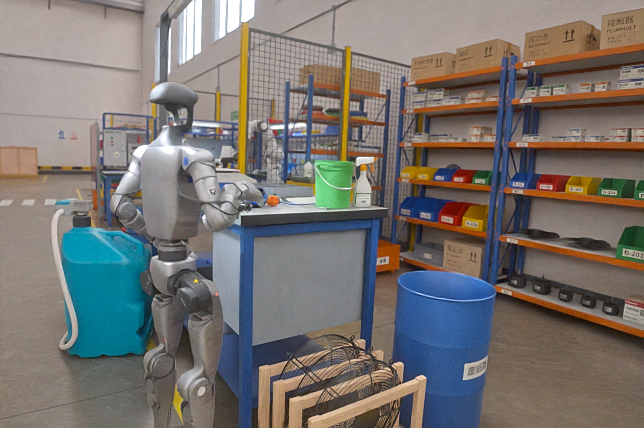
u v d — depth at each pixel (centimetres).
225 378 168.1
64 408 165.0
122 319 209.7
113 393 178.6
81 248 205.2
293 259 162.8
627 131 256.4
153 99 118.4
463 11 401.7
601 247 275.8
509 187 322.8
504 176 322.3
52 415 159.7
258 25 799.2
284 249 159.8
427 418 159.4
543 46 295.4
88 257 203.2
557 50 286.5
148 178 122.4
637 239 273.8
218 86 997.9
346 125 393.7
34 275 338.5
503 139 343.1
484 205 375.3
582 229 317.1
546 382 204.1
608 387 199.6
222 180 268.7
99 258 204.2
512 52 338.2
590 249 283.6
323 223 164.3
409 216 413.3
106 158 579.5
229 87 939.3
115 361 206.8
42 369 193.6
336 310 179.2
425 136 407.0
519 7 352.1
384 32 499.4
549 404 184.4
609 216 300.1
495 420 171.8
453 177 365.9
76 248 204.6
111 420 159.9
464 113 400.2
